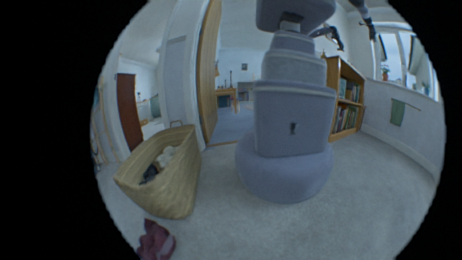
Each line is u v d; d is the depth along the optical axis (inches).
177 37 10.58
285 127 12.93
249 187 15.12
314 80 12.21
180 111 20.61
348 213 9.67
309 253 5.60
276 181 12.25
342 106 34.63
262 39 92.26
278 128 12.87
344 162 22.58
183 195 9.15
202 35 16.40
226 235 8.14
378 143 31.11
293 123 12.82
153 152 13.79
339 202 12.30
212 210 11.48
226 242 7.12
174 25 7.74
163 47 9.74
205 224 8.85
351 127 41.35
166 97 17.10
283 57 10.57
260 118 12.61
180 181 9.49
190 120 22.29
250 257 5.58
